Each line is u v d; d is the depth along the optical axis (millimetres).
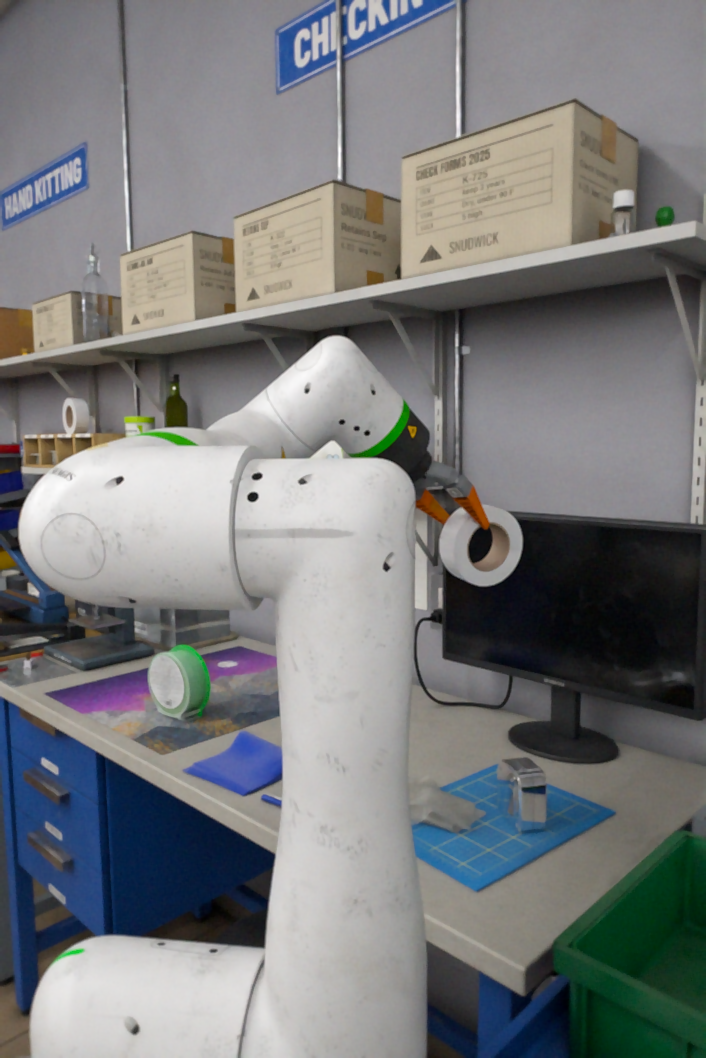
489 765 1281
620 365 1344
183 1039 557
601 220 1196
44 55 2713
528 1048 706
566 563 1299
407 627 549
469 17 1495
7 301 3115
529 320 1461
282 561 530
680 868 861
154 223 2322
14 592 2477
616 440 1361
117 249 2484
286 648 545
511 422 1509
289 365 1951
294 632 537
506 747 1355
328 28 1753
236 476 536
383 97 1661
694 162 1229
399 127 1638
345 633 523
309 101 1819
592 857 997
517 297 1431
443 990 1769
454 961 1738
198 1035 557
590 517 1269
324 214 1474
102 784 1549
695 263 1163
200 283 1818
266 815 1117
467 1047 1609
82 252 2647
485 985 874
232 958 610
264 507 528
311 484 532
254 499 531
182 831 1682
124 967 601
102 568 540
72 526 536
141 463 549
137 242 2397
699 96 1215
